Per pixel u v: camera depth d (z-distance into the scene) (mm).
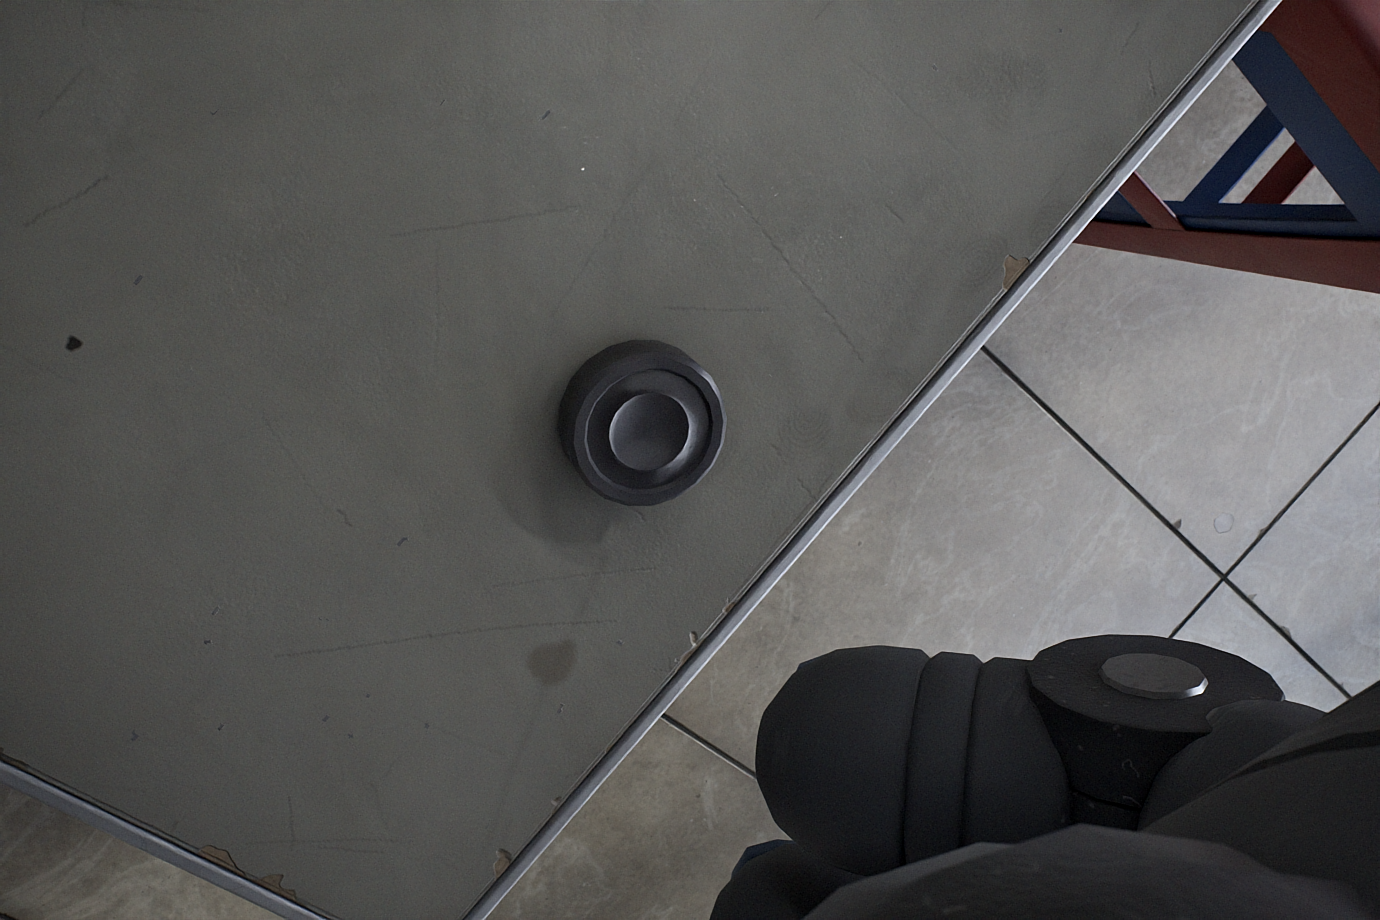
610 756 304
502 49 247
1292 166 940
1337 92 638
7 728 260
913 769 117
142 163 235
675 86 259
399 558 273
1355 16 585
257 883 288
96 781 269
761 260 276
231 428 255
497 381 267
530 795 301
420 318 258
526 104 251
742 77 262
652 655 299
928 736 117
